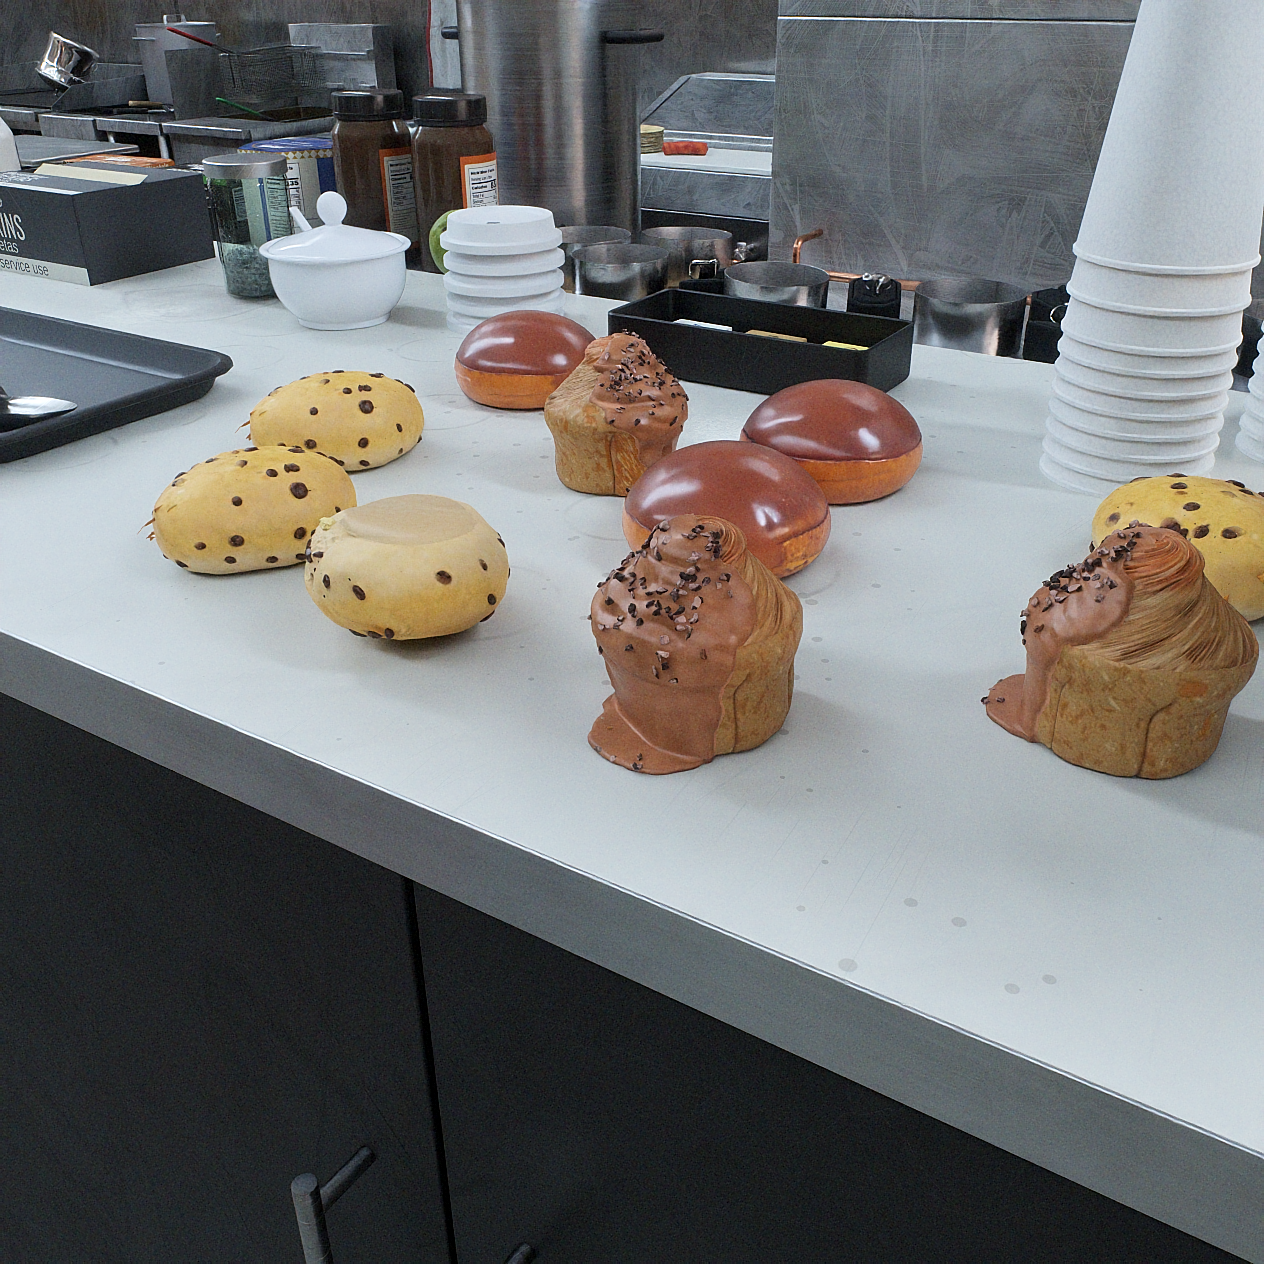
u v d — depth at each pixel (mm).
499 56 1461
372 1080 559
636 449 669
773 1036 384
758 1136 426
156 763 549
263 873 537
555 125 1485
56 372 894
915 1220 400
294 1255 689
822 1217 425
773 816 429
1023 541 629
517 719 485
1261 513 546
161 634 550
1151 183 608
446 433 780
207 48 4149
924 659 524
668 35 3808
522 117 1484
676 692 445
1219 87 583
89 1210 851
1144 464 664
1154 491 567
